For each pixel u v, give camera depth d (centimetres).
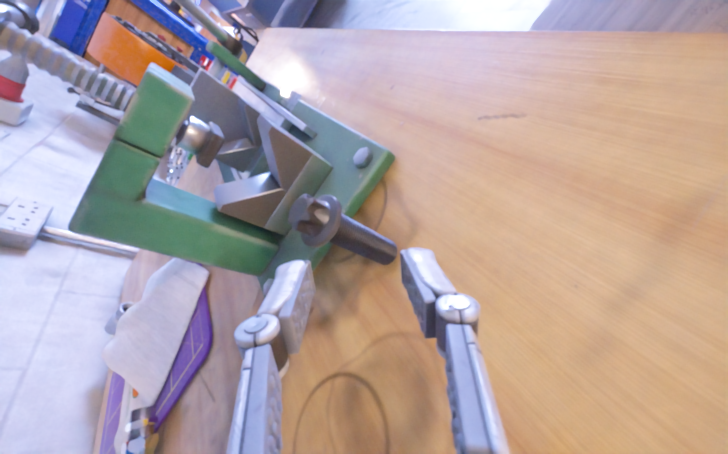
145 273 57.4
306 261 11.2
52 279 61.9
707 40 10.6
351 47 30.1
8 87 94.0
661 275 9.3
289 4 320.9
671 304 9.0
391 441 13.3
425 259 10.3
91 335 57.4
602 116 12.1
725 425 7.6
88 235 16.1
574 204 11.7
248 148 29.3
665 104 10.8
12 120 96.2
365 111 24.2
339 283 19.2
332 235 12.4
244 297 27.2
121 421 35.6
